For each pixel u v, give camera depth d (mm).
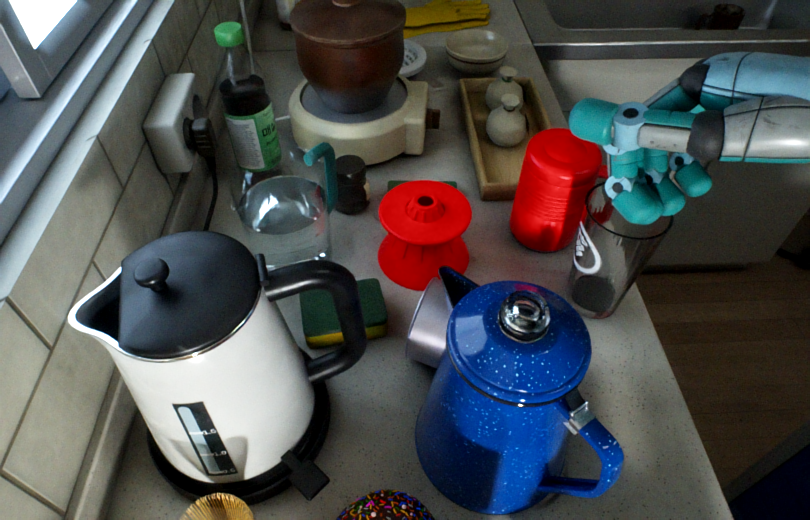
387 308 653
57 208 454
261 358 414
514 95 827
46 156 485
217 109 878
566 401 387
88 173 505
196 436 426
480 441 424
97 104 558
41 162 478
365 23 698
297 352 492
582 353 391
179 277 394
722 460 1373
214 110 862
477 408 402
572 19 1536
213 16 904
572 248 715
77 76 555
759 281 1765
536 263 698
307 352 613
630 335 623
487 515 494
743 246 1629
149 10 709
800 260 1816
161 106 643
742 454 1383
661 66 1174
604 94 1223
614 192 349
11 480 386
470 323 402
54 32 553
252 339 398
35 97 524
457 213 642
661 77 1194
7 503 381
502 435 410
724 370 1547
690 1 1508
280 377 447
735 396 1492
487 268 693
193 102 714
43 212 449
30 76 509
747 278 1774
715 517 489
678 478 514
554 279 680
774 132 267
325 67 721
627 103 310
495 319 396
